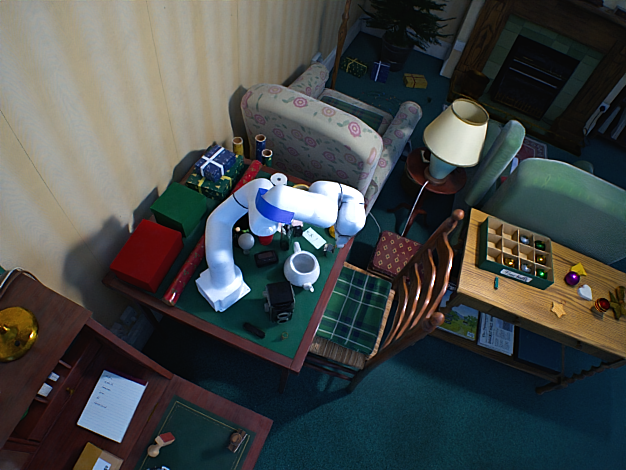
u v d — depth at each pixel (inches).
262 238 53.35
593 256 64.12
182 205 52.13
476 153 64.23
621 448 70.75
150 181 54.02
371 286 61.80
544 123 134.62
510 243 59.00
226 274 44.52
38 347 29.73
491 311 57.92
